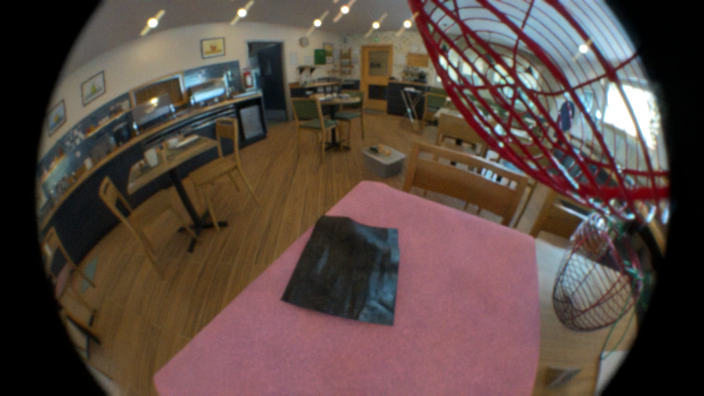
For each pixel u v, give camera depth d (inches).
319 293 11.09
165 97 59.91
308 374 6.91
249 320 8.97
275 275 11.91
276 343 8.22
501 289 10.34
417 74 172.15
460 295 10.60
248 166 93.13
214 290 36.36
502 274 11.38
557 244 43.86
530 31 54.94
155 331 21.26
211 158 97.91
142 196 60.18
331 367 7.37
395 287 11.47
